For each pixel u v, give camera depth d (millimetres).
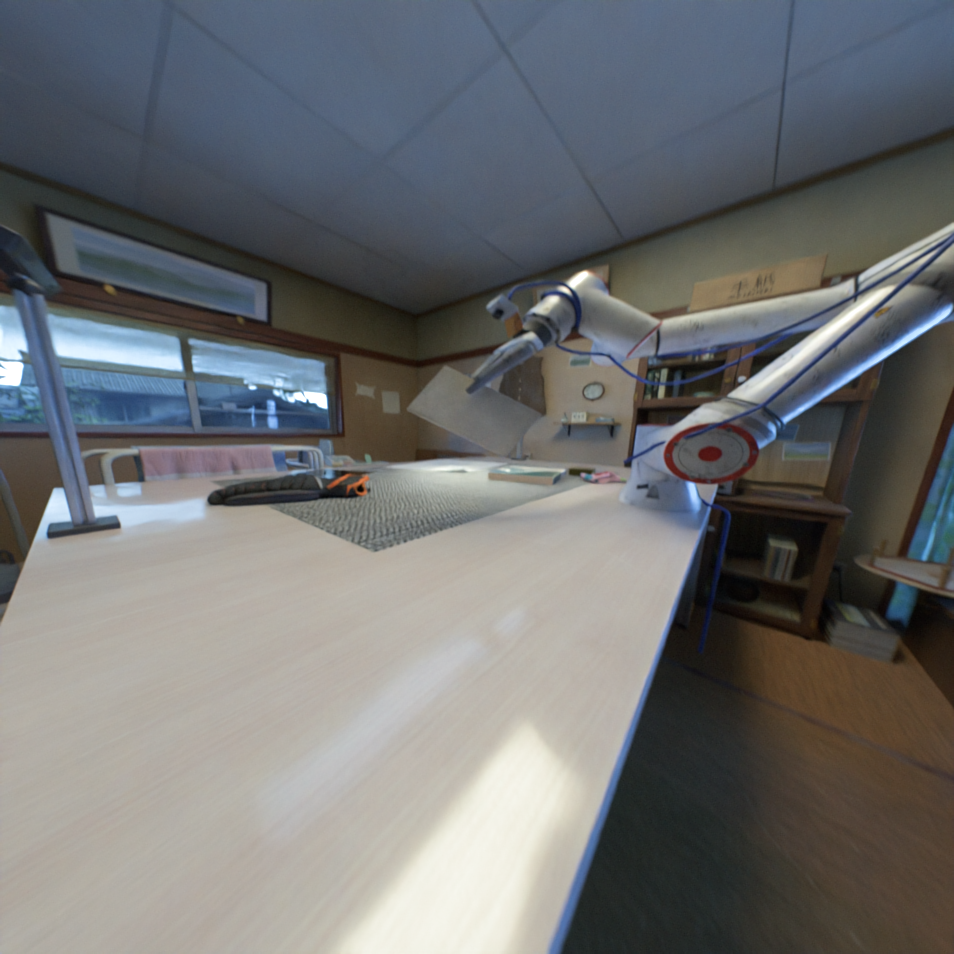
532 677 181
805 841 609
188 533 415
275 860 102
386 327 2698
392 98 1010
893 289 353
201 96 1015
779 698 942
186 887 96
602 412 1962
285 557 343
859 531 1347
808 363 389
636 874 559
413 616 238
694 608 1426
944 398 1166
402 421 2975
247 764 131
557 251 1841
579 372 2018
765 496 1318
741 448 432
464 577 304
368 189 1395
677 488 588
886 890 545
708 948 480
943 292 364
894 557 1197
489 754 137
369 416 2710
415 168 1278
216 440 1955
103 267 1495
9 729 144
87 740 140
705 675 1027
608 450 1971
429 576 305
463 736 145
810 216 1310
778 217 1368
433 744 141
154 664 185
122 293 1568
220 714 154
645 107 1024
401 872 100
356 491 647
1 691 165
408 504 599
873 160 1177
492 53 885
